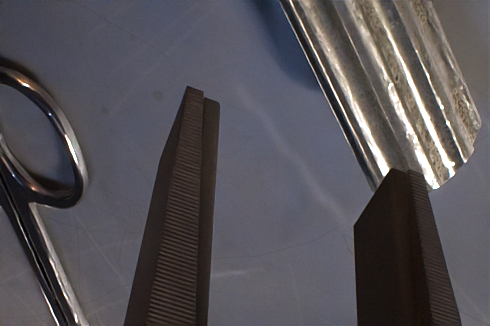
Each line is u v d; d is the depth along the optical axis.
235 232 0.179
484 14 0.129
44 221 0.206
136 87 0.168
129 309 0.082
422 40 0.121
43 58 0.175
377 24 0.120
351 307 0.177
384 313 0.085
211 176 0.081
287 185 0.166
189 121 0.082
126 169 0.183
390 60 0.121
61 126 0.178
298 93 0.152
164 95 0.166
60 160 0.191
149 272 0.074
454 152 0.127
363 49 0.119
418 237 0.085
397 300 0.083
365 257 0.092
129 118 0.174
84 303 0.218
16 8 0.170
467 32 0.132
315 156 0.159
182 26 0.155
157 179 0.089
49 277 0.209
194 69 0.159
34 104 0.184
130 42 0.163
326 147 0.156
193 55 0.158
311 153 0.159
